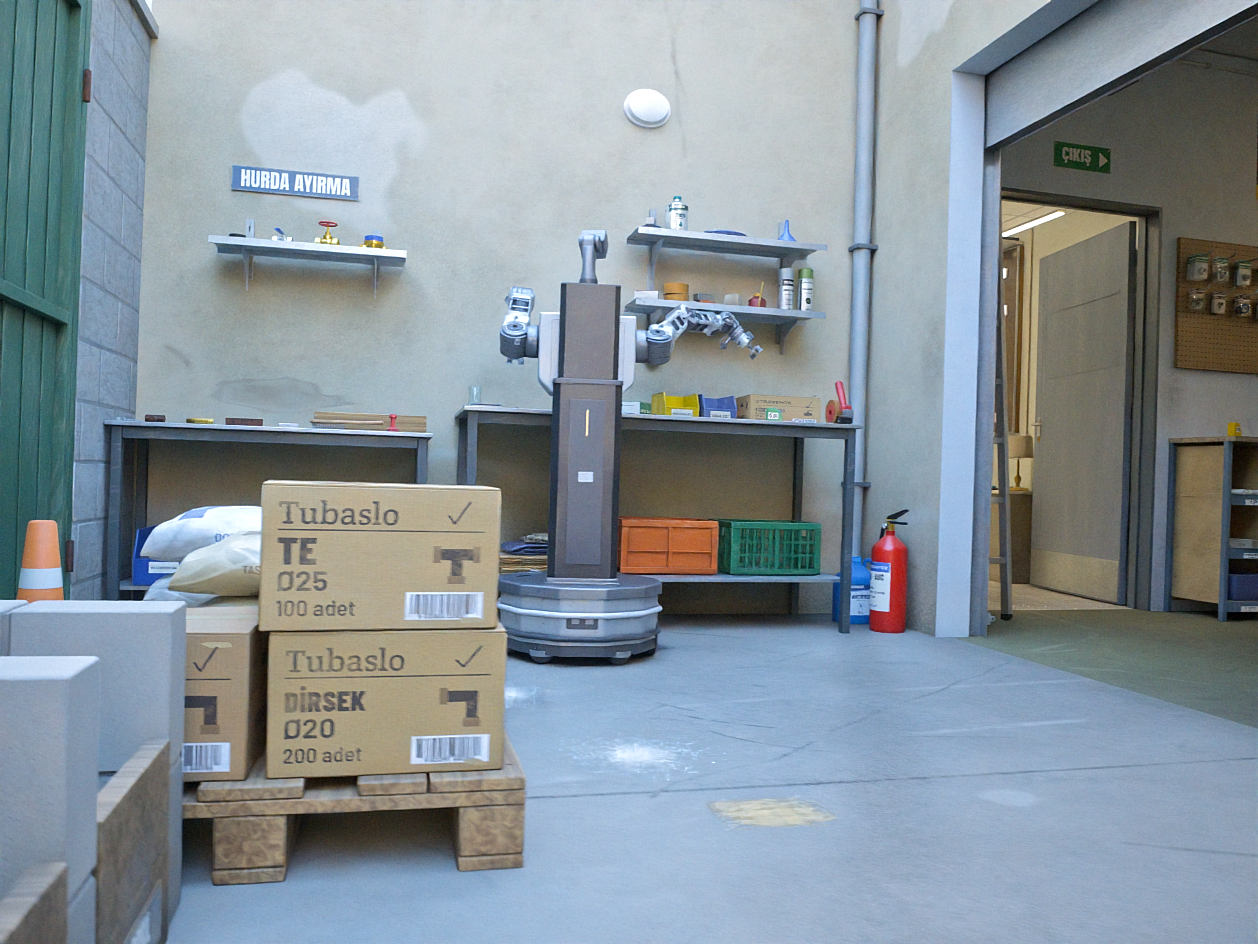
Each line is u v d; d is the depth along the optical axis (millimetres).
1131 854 1619
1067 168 4873
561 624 3066
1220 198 5106
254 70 3938
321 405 4015
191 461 3896
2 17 2500
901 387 4260
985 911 1387
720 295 4431
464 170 4147
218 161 3908
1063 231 6293
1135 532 5100
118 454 3439
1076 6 3358
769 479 4497
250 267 3916
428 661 1486
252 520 2157
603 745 2200
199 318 3898
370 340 4061
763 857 1569
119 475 3441
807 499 4544
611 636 3096
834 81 4559
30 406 2815
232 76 3917
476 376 4168
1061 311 5872
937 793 1923
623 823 1705
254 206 3944
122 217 3558
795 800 1857
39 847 824
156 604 1269
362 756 1462
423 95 4103
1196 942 1301
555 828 1670
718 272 4428
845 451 3983
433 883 1427
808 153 4530
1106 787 1988
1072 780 2032
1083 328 5627
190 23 3876
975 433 3970
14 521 2721
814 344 4546
